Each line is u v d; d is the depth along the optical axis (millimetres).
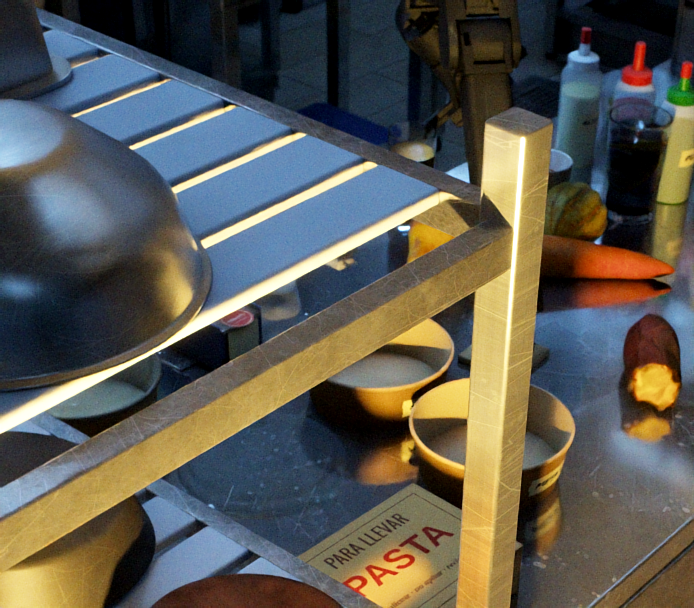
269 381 792
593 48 4777
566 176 2163
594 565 1575
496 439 1019
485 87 1777
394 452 1705
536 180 910
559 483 1679
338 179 968
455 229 960
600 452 1728
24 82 1023
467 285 904
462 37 1767
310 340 809
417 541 1494
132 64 1070
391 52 4809
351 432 1730
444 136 4361
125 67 1065
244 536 1299
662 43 4558
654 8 4852
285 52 4760
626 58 4720
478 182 1781
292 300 1943
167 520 1310
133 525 1243
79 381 774
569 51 4838
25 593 1164
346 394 1699
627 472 1702
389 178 958
